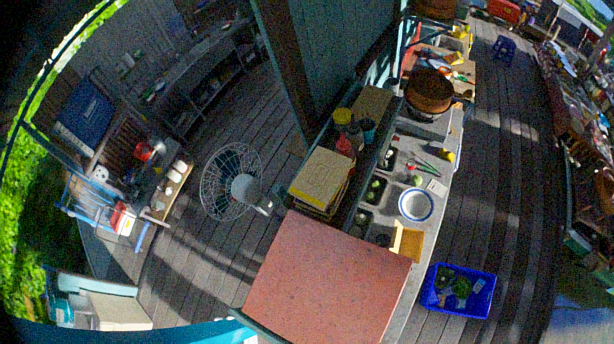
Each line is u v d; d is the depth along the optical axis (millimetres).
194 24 2018
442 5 884
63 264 1525
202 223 1987
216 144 2418
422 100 1067
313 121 819
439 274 1531
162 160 1774
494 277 1427
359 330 489
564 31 3866
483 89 2627
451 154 1236
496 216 1875
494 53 3107
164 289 1665
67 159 875
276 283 548
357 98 880
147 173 1724
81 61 667
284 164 2238
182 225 1984
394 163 1196
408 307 929
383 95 882
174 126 2293
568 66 2124
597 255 1443
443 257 1761
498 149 2193
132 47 1303
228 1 2298
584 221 1507
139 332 243
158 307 1565
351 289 537
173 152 1801
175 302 1613
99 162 1417
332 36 746
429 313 1569
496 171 2076
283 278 554
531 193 1943
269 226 1956
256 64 3106
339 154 619
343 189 687
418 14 990
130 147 1888
